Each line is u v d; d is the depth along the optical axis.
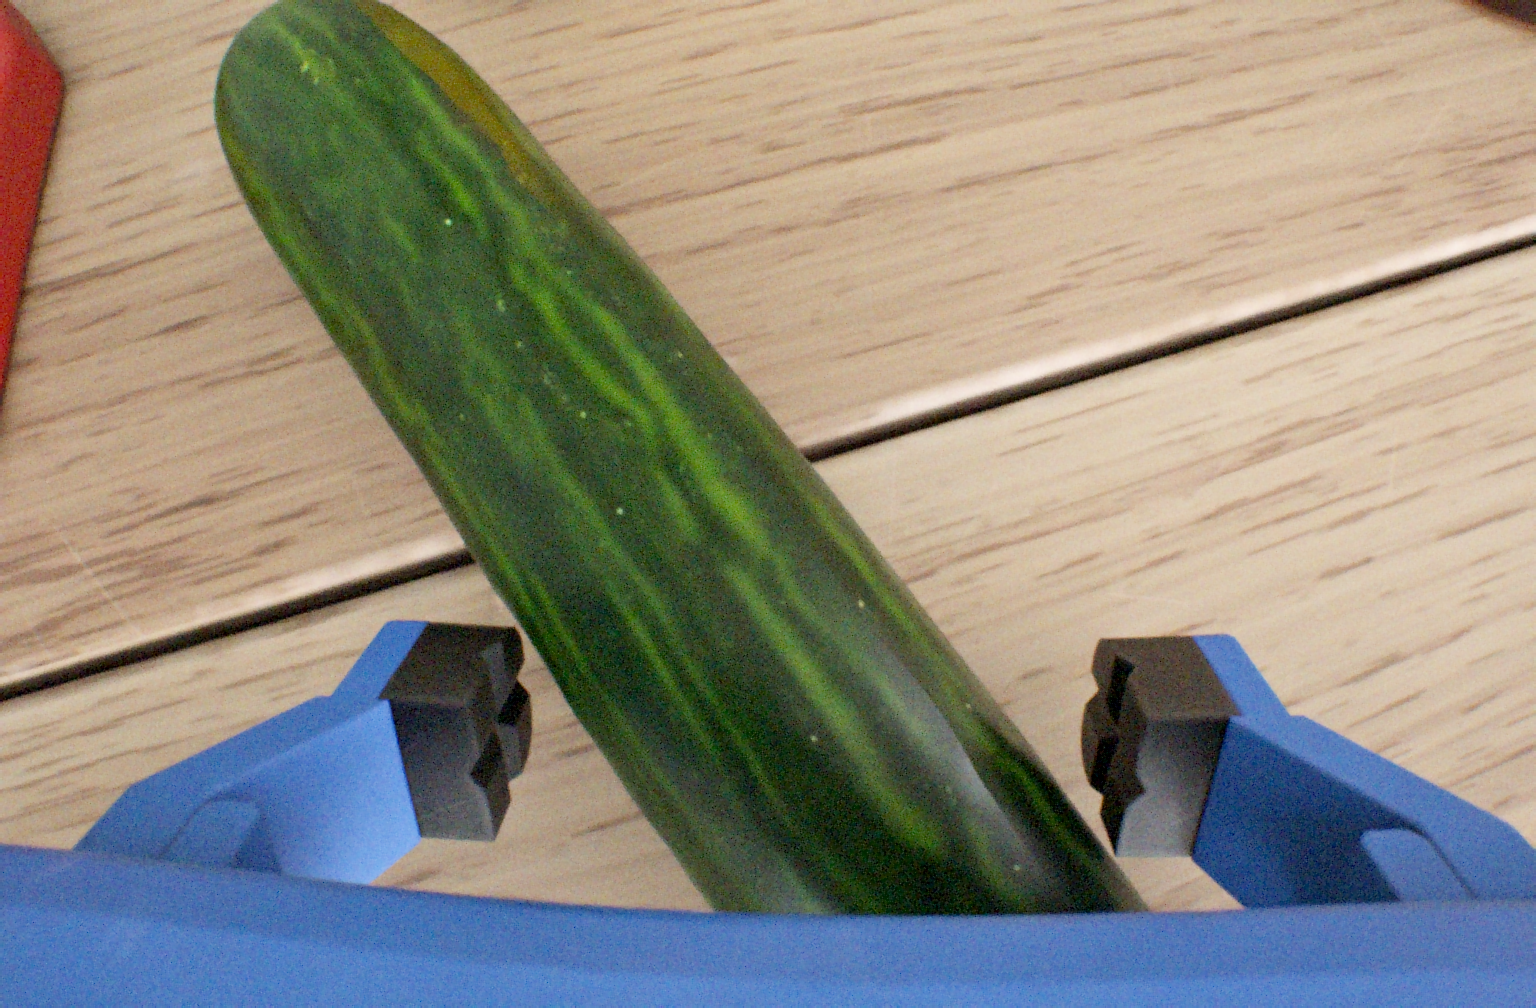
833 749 0.084
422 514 0.129
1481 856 0.064
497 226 0.099
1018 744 0.094
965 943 0.052
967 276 0.140
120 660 0.130
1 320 0.130
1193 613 0.127
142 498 0.129
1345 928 0.051
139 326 0.136
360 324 0.106
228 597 0.126
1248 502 0.131
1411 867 0.063
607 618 0.092
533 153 0.109
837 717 0.085
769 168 0.144
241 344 0.135
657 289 0.105
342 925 0.052
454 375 0.099
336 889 0.056
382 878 0.117
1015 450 0.133
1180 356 0.138
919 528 0.130
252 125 0.108
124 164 0.144
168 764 0.119
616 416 0.093
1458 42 0.154
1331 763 0.076
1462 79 0.152
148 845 0.067
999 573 0.128
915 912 0.081
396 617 0.125
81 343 0.135
